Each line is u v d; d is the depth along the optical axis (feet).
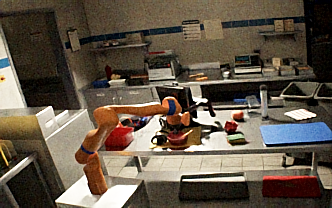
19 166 5.862
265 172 7.961
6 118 6.336
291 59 12.020
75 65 12.038
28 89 13.435
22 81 15.080
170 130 6.687
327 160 8.668
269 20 11.660
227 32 12.202
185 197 7.181
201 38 12.512
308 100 8.235
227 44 12.408
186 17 12.273
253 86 12.927
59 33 10.996
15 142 6.574
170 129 6.666
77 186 5.818
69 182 7.067
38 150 6.521
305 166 9.213
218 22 12.099
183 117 5.217
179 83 11.115
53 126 6.694
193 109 6.542
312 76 10.033
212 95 12.800
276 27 11.240
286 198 6.717
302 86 9.635
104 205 5.102
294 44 11.846
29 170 6.857
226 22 12.040
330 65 17.201
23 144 6.545
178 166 10.341
